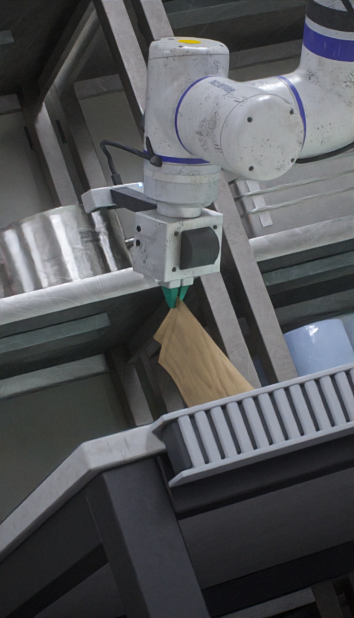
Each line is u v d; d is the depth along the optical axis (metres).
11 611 1.468
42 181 3.389
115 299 2.927
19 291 2.841
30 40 3.185
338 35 2.039
